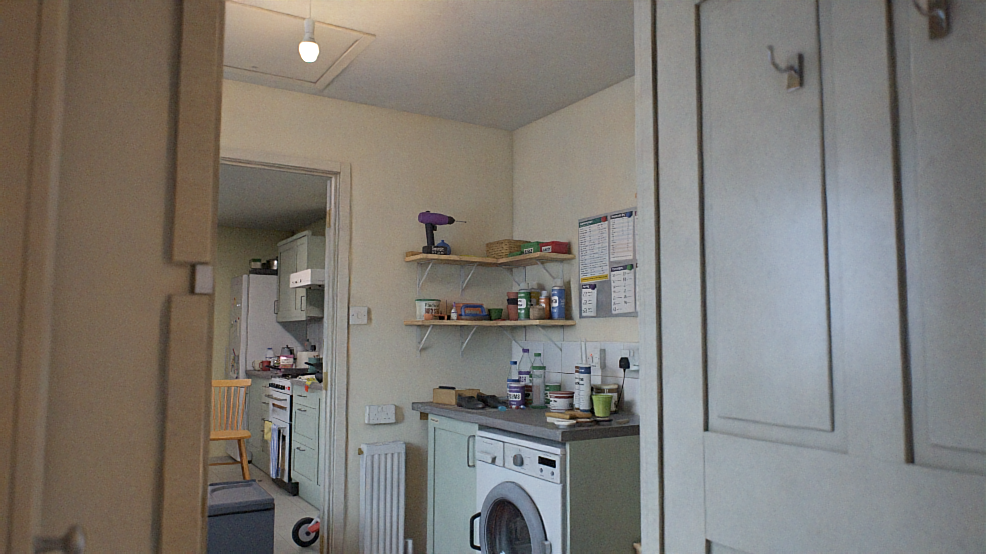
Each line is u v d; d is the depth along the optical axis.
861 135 1.079
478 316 3.552
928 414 0.978
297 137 3.329
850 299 1.084
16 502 0.599
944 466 0.961
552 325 3.449
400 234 3.571
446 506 3.244
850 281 1.085
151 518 0.952
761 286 1.242
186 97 0.997
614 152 3.214
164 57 1.000
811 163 1.161
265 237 7.644
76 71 0.942
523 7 2.478
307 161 3.330
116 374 0.942
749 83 1.284
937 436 0.965
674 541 1.398
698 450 1.352
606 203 3.246
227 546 2.597
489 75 3.125
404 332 3.546
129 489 0.941
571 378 3.401
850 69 1.100
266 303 7.002
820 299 1.136
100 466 0.925
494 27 2.639
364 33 2.679
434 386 3.612
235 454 6.832
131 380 0.951
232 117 3.179
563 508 2.476
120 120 0.965
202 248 0.995
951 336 0.954
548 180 3.652
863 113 1.078
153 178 0.982
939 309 0.970
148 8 0.994
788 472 1.170
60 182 0.923
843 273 1.097
